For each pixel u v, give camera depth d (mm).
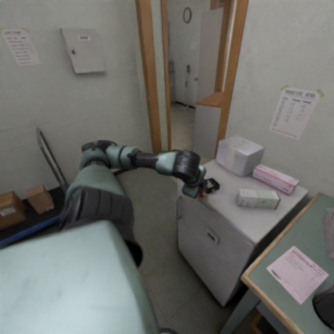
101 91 1669
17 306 118
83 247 152
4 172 1512
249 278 497
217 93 2555
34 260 144
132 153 500
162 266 1281
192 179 448
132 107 1935
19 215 1422
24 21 1177
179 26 3939
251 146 861
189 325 1004
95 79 1591
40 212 1512
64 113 1572
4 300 121
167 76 2000
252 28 770
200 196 695
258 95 857
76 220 235
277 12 677
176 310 1063
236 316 709
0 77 1233
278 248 567
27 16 1175
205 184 544
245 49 827
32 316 113
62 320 111
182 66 4334
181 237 1178
